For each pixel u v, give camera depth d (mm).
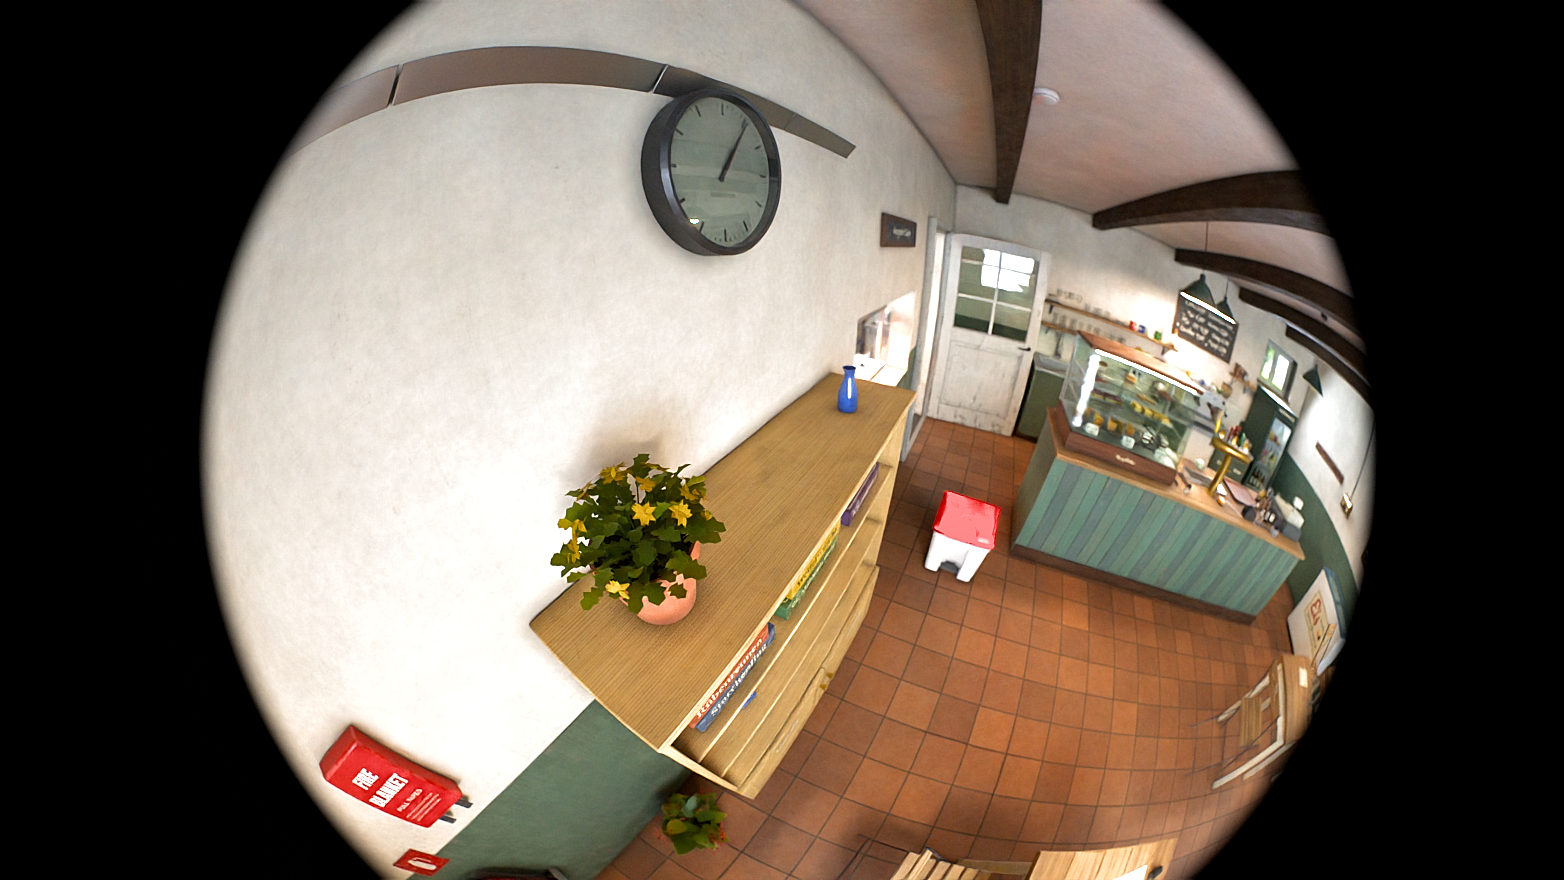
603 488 432
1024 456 3398
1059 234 2768
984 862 611
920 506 2834
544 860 433
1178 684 1093
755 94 495
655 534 419
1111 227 2095
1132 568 1805
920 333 2676
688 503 485
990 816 935
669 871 784
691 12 293
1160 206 1010
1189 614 1489
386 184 129
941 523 2082
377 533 237
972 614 1977
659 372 626
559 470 493
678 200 459
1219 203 435
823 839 979
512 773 418
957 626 1920
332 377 157
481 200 253
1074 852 339
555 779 530
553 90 239
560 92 249
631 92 334
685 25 308
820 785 1220
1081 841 590
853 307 1352
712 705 607
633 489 648
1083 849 538
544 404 443
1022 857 667
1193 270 1884
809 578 904
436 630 316
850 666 1768
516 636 455
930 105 1141
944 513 2133
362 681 174
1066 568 2125
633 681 422
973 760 1223
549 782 511
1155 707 1060
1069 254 2819
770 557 626
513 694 446
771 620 848
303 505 130
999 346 3282
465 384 327
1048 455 2063
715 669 450
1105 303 2832
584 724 620
